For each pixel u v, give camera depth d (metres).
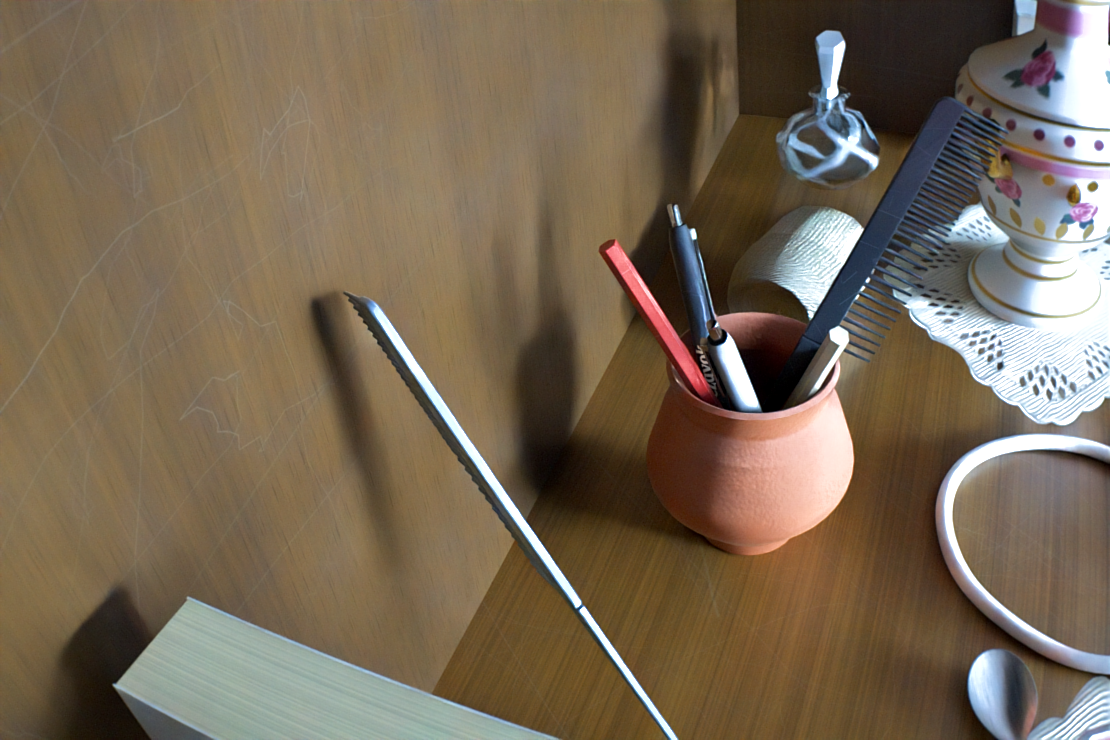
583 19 0.444
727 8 0.703
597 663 0.402
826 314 0.395
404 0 0.302
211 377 0.246
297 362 0.281
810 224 0.542
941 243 0.614
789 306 0.524
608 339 0.545
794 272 0.514
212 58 0.226
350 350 0.306
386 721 0.182
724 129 0.741
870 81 0.726
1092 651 0.369
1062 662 0.364
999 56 0.485
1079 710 0.347
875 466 0.472
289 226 0.267
